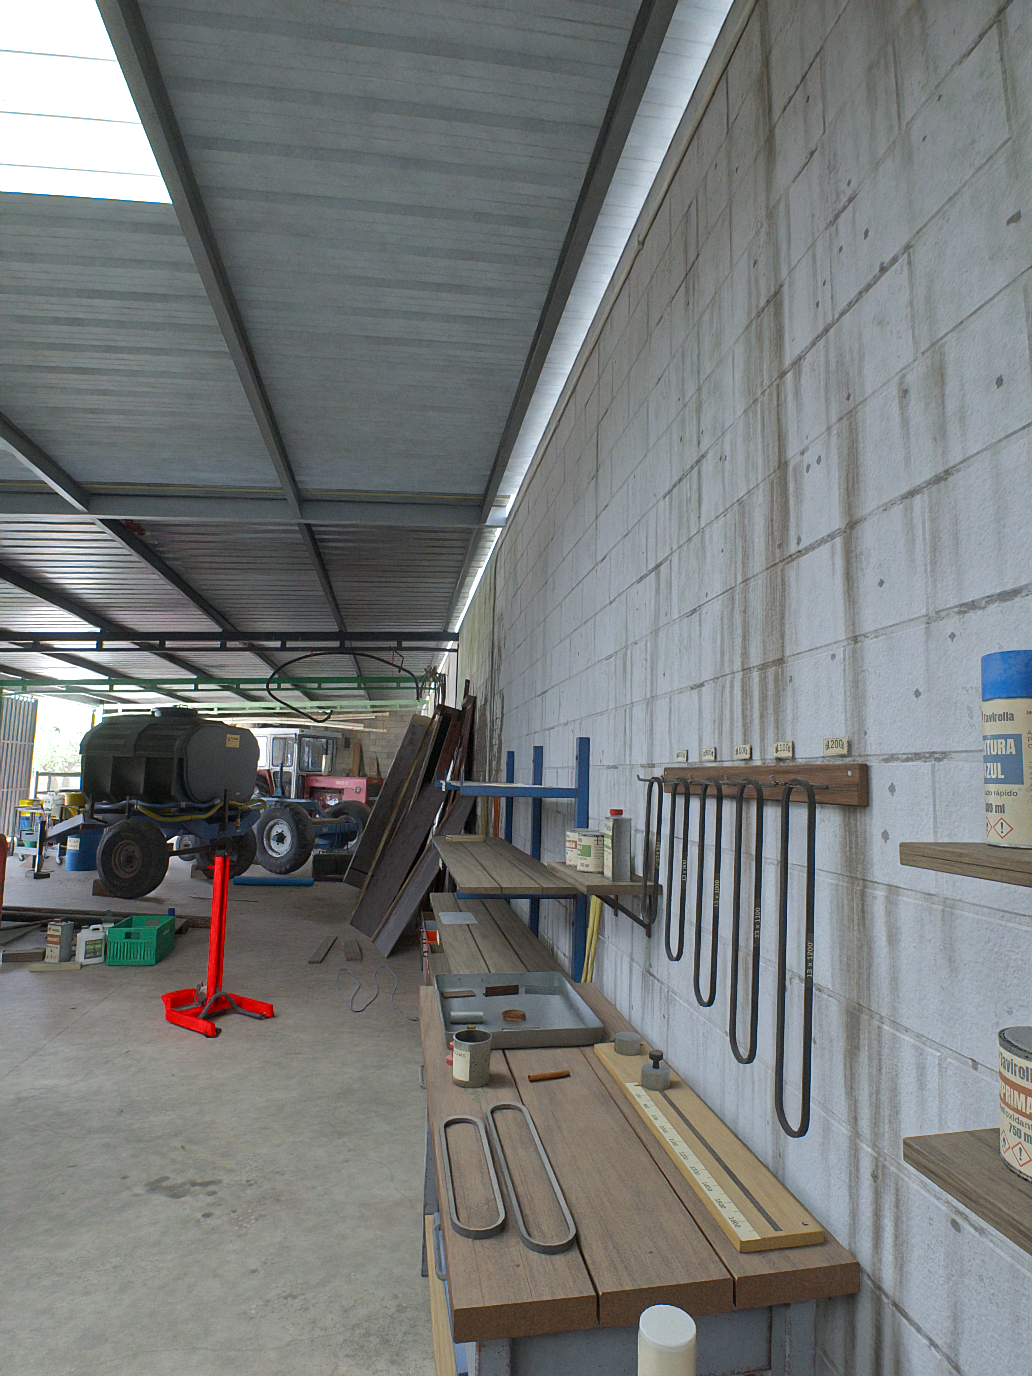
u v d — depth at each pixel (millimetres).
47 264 2694
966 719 939
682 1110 1447
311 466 4649
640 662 2253
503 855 3582
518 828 4304
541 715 3780
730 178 1738
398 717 22614
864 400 1187
